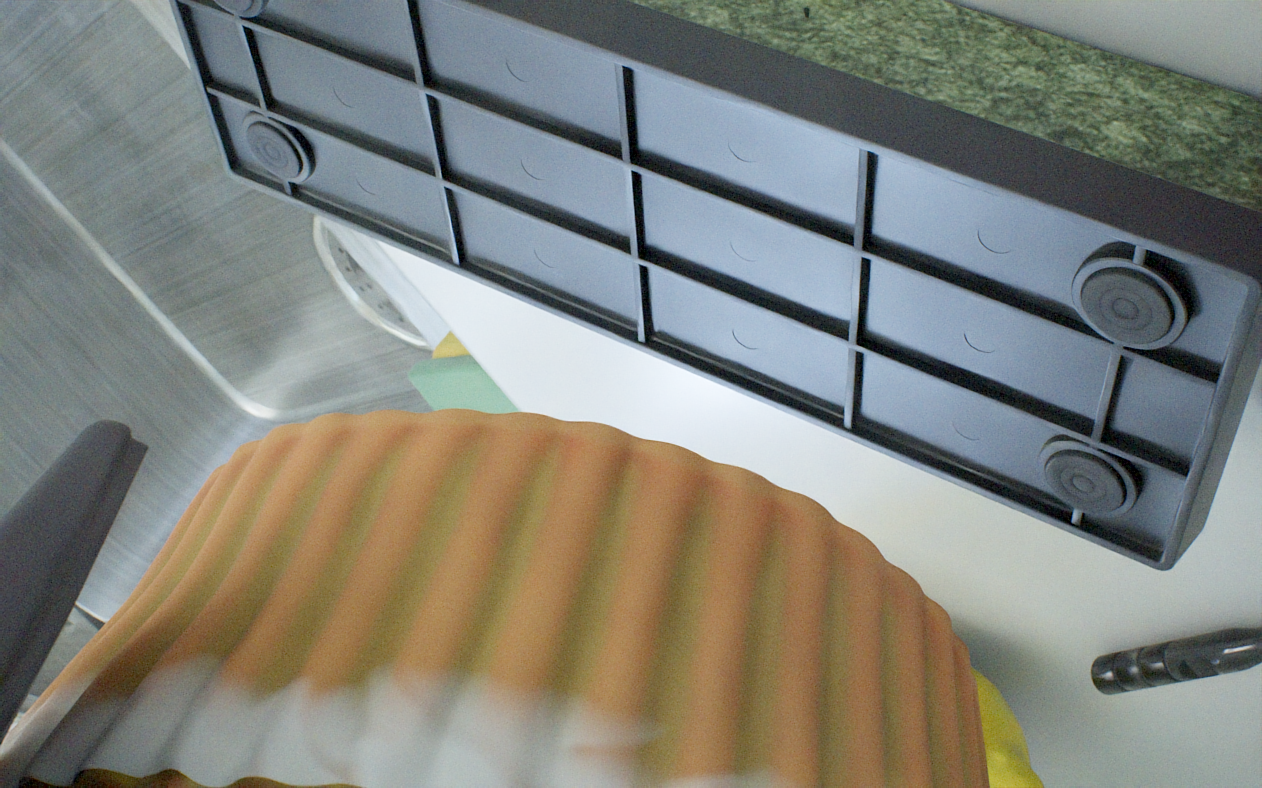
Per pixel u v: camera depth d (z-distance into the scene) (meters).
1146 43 0.230
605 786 0.077
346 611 0.086
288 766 0.078
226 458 1.100
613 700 0.081
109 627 0.100
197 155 0.926
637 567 0.088
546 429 0.095
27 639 0.072
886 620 0.096
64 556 0.076
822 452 0.339
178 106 0.900
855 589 0.095
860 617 0.094
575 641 0.084
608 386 0.364
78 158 1.005
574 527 0.089
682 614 0.088
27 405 1.043
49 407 1.051
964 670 0.103
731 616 0.088
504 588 0.086
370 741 0.078
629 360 0.353
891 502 0.338
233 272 1.000
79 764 0.085
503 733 0.079
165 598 0.097
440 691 0.081
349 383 1.019
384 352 0.968
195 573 0.095
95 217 1.048
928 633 0.100
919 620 0.098
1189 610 0.311
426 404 0.942
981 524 0.327
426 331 0.575
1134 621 0.322
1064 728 0.362
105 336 1.076
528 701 0.080
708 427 0.355
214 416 1.112
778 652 0.088
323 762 0.078
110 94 0.930
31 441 1.043
